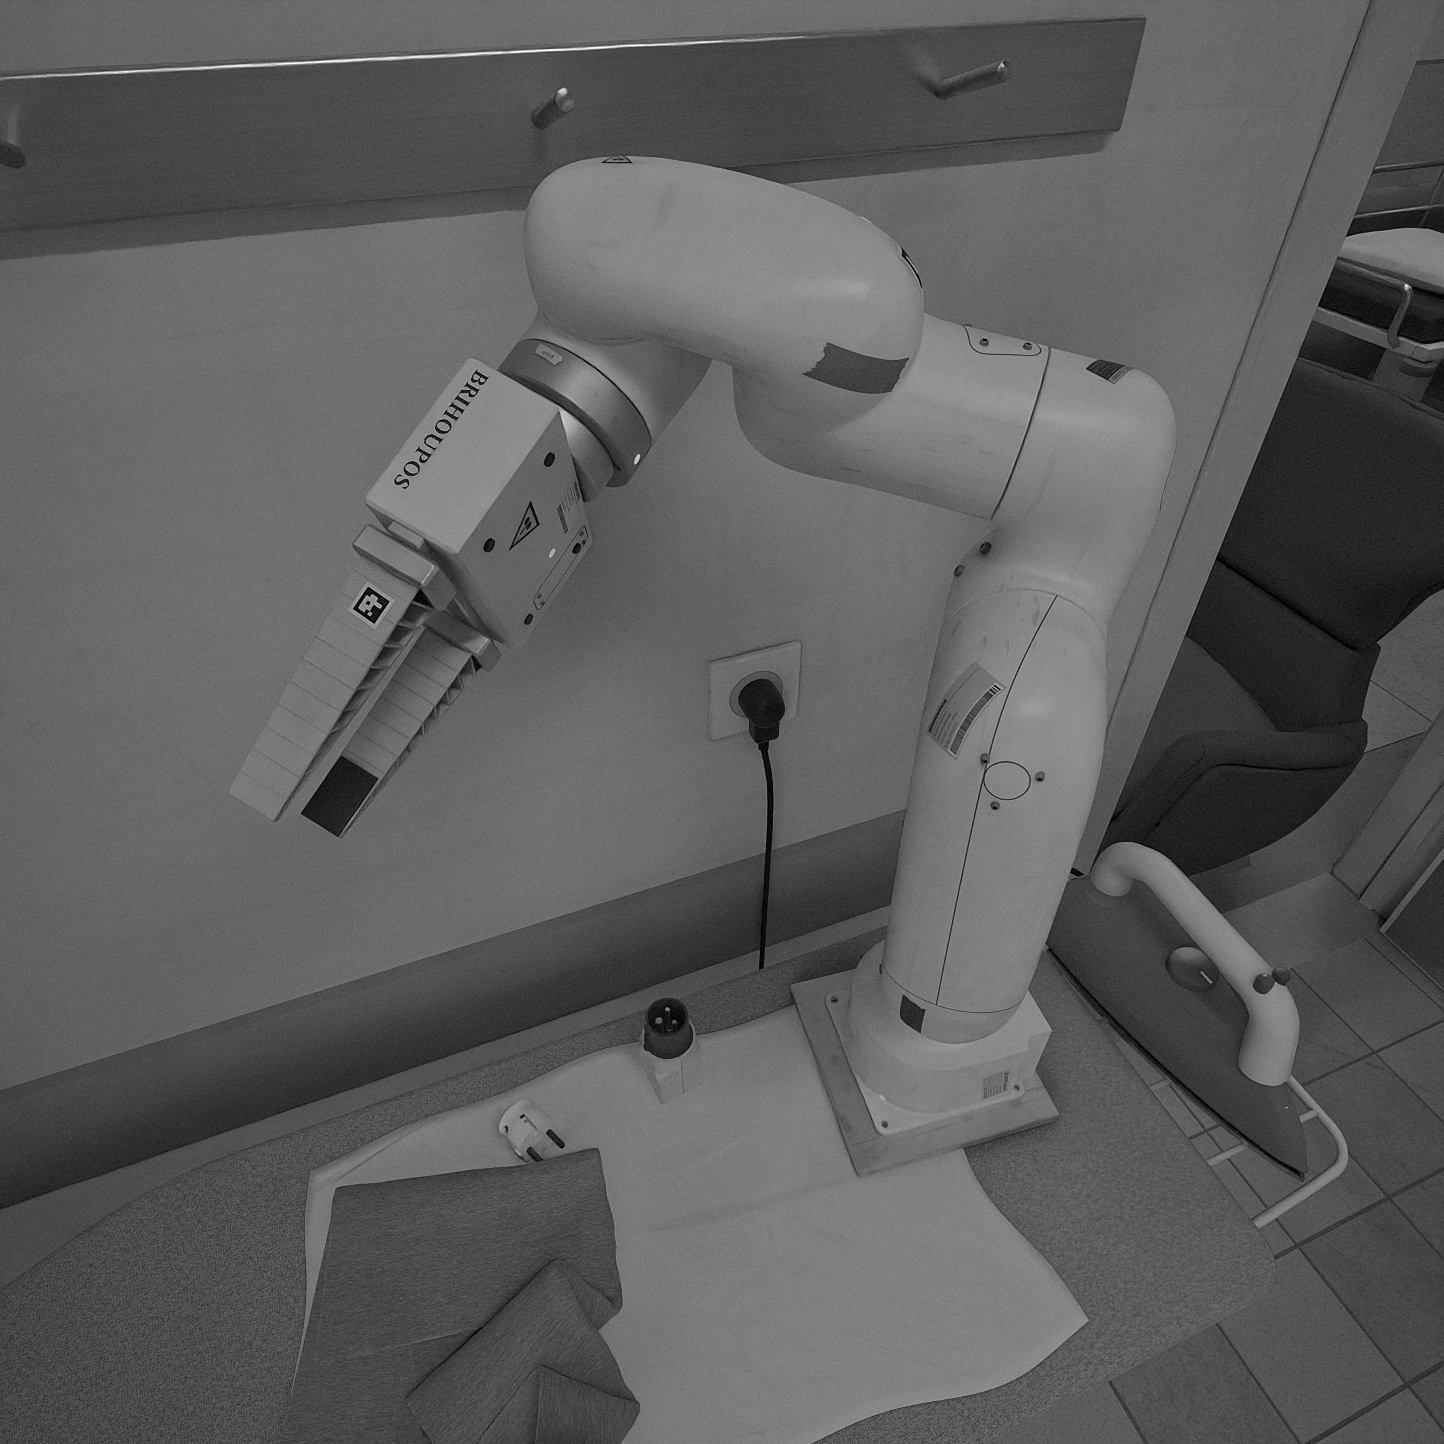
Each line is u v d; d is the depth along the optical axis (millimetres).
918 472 411
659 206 363
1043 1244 673
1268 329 760
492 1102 754
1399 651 2643
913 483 418
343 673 360
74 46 406
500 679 703
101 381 488
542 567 446
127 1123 825
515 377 407
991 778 389
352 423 548
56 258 449
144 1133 843
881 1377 611
